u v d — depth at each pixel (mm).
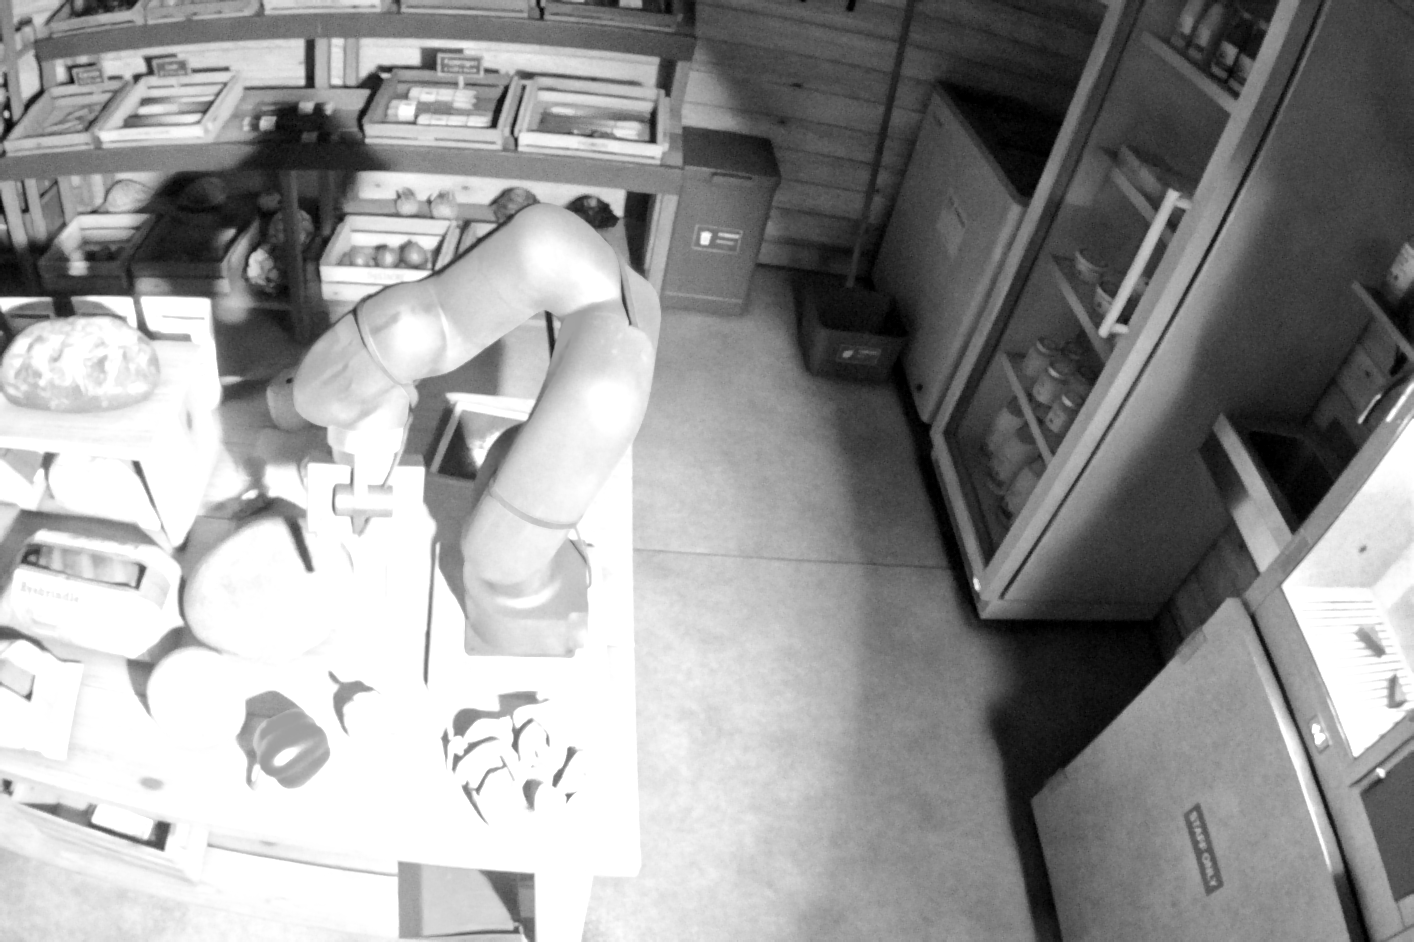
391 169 2081
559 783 879
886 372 2844
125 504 945
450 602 1008
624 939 1523
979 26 2594
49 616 777
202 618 837
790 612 2161
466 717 930
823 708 1988
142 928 1242
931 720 2019
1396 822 794
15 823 1120
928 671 2118
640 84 2689
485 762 874
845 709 1997
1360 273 1472
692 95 2736
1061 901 1597
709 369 2741
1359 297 1438
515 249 641
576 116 2283
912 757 1939
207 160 1947
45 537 817
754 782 1823
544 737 902
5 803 1136
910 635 2185
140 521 965
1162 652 2298
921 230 2793
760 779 1831
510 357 2594
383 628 980
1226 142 1293
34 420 819
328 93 2176
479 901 1333
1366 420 1380
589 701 980
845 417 2717
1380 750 912
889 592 2269
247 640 844
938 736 1991
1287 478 1744
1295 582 1200
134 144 1864
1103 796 1530
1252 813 1123
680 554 2216
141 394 865
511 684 953
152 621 823
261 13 2028
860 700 2022
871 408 2775
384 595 1011
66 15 1829
